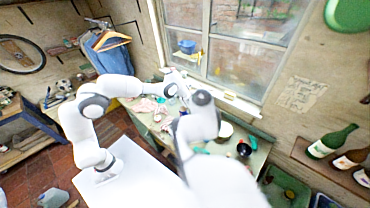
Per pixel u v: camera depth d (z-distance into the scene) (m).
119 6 1.465
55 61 2.041
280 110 0.852
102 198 0.835
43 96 2.124
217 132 0.414
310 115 0.746
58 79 2.165
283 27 1.800
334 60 0.560
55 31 1.898
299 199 1.055
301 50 0.615
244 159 0.950
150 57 1.629
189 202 0.790
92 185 0.894
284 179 1.139
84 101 0.512
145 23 1.314
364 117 0.596
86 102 0.510
